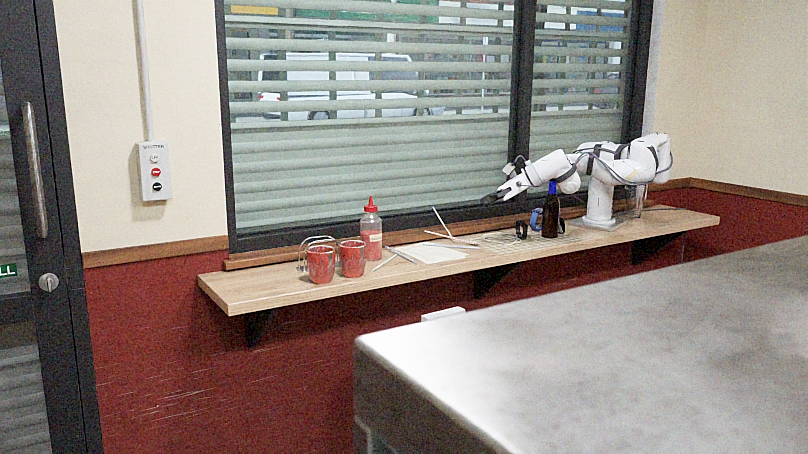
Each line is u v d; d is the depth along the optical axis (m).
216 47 1.874
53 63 1.674
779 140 2.751
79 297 1.819
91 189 1.779
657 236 2.887
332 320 2.258
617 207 2.856
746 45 2.822
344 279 1.937
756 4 2.765
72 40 1.685
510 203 2.661
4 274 1.731
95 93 1.737
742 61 2.845
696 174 3.096
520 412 0.299
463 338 0.381
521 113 2.588
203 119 1.896
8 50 1.620
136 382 1.949
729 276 0.498
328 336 2.262
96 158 1.770
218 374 2.080
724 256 0.551
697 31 2.941
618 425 0.289
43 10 1.640
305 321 2.204
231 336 2.076
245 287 1.861
